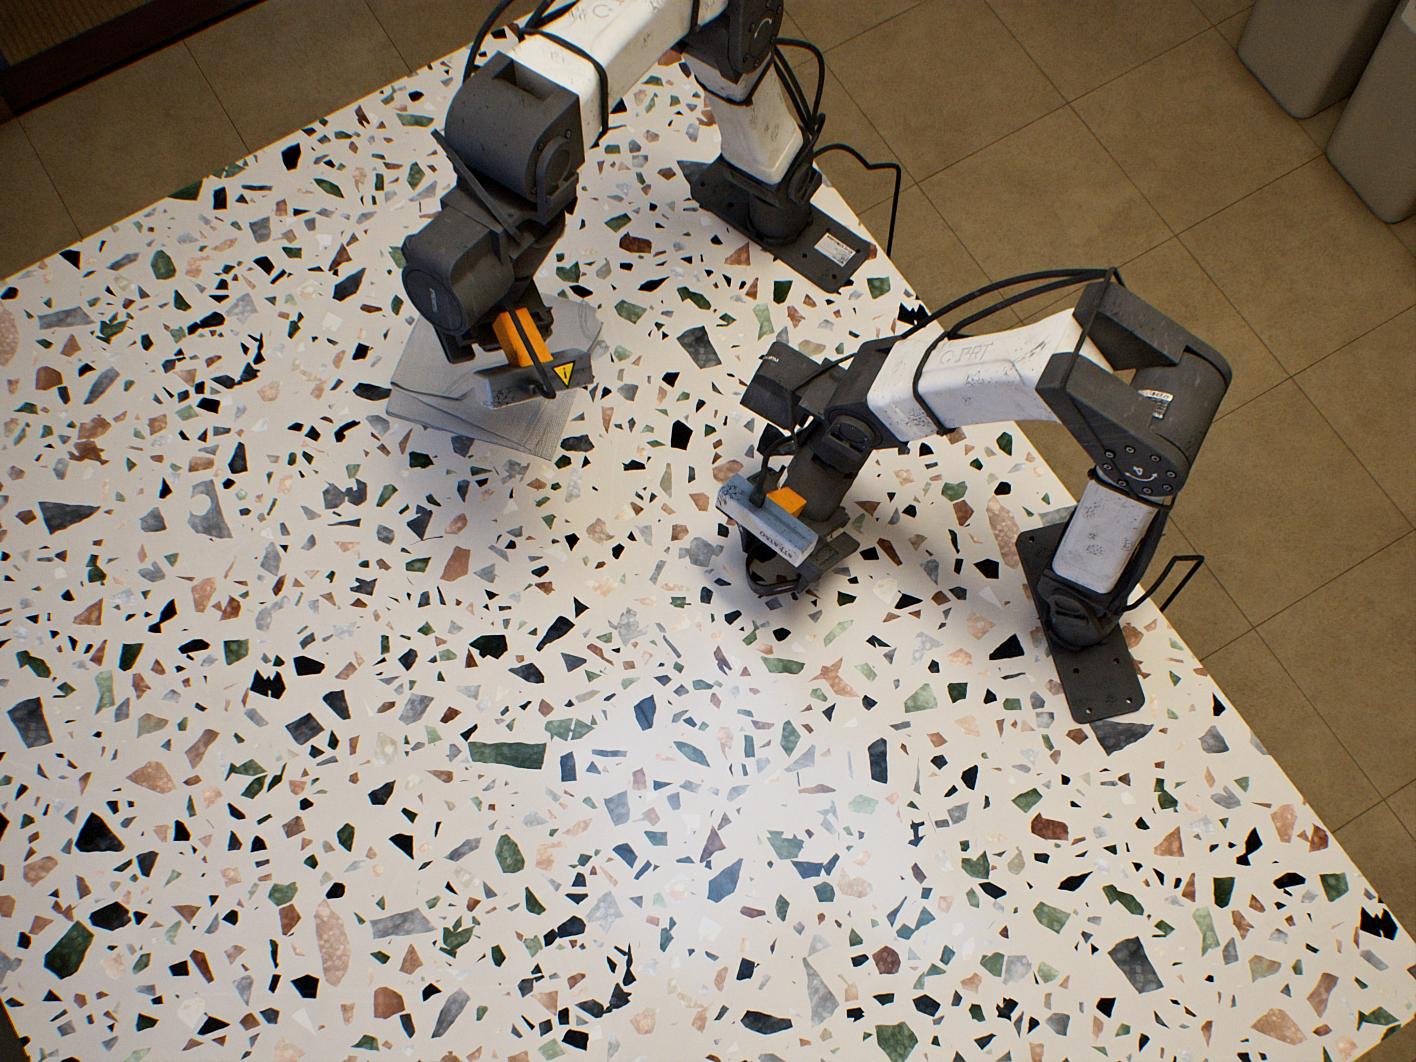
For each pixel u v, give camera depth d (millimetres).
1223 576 2103
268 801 1214
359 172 1404
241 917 1184
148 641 1258
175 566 1279
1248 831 1201
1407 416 2180
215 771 1222
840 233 1367
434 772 1220
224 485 1303
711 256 1372
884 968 1168
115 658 1253
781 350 1079
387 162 1407
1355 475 2151
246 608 1266
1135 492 913
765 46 1018
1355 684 2052
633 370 1335
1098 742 1225
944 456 1307
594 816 1208
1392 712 2039
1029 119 2348
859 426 1029
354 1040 1154
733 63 1001
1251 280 2254
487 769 1221
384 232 1383
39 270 1372
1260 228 2282
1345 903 1182
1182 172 2315
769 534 1084
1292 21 2213
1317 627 2078
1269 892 1185
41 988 1168
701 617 1261
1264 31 2284
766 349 1341
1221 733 1226
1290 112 2336
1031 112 2352
